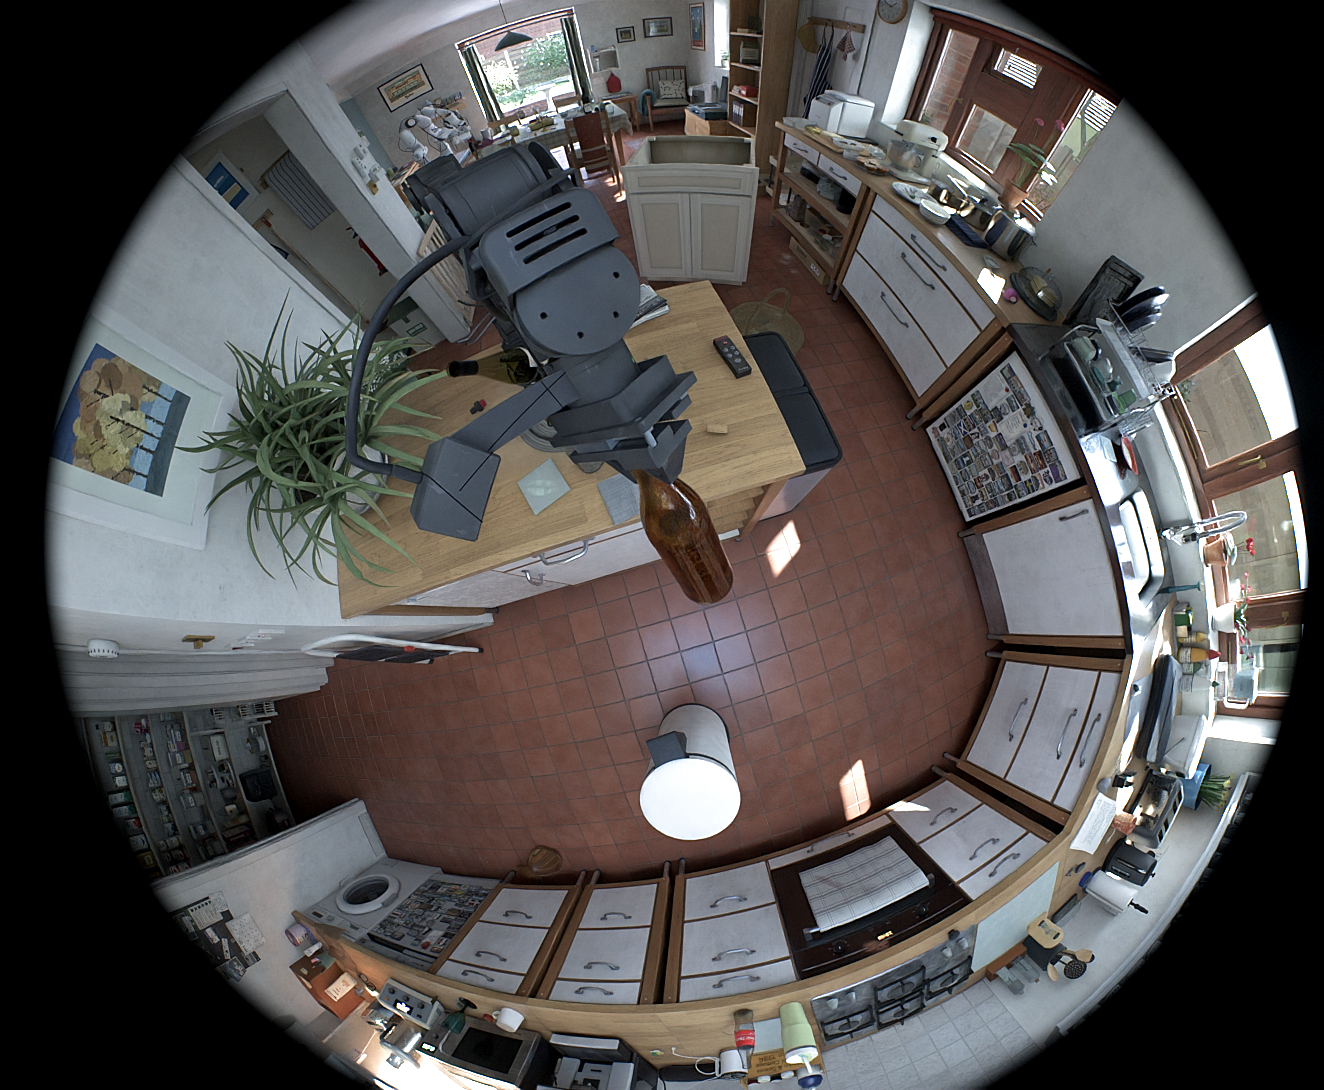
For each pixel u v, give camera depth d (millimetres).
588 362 190
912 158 850
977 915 416
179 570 247
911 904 590
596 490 724
